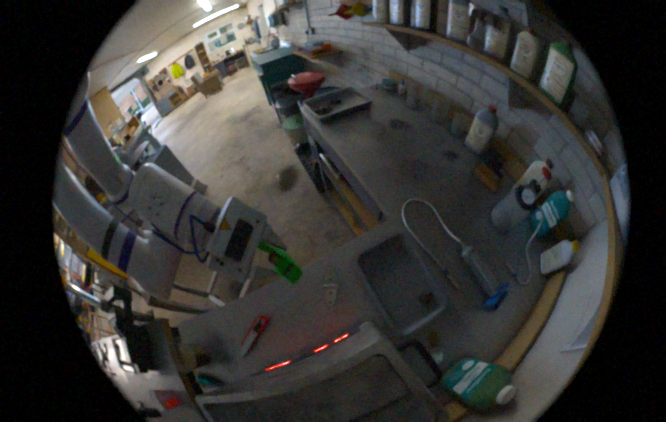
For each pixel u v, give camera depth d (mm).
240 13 3199
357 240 510
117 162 269
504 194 535
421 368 312
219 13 2394
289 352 363
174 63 3135
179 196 230
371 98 823
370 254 480
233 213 246
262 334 388
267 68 1618
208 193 1826
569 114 163
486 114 494
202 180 1956
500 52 278
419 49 673
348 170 725
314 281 461
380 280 445
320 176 1485
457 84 629
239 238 287
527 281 356
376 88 944
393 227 520
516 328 294
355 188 752
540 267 367
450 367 295
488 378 156
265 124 2377
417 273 443
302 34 1612
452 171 605
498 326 320
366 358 154
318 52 1243
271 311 423
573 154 238
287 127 1751
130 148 850
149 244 243
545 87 195
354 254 490
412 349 345
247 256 300
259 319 408
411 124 753
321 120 781
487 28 253
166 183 219
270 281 1304
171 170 1340
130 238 196
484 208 517
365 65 1137
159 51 2238
